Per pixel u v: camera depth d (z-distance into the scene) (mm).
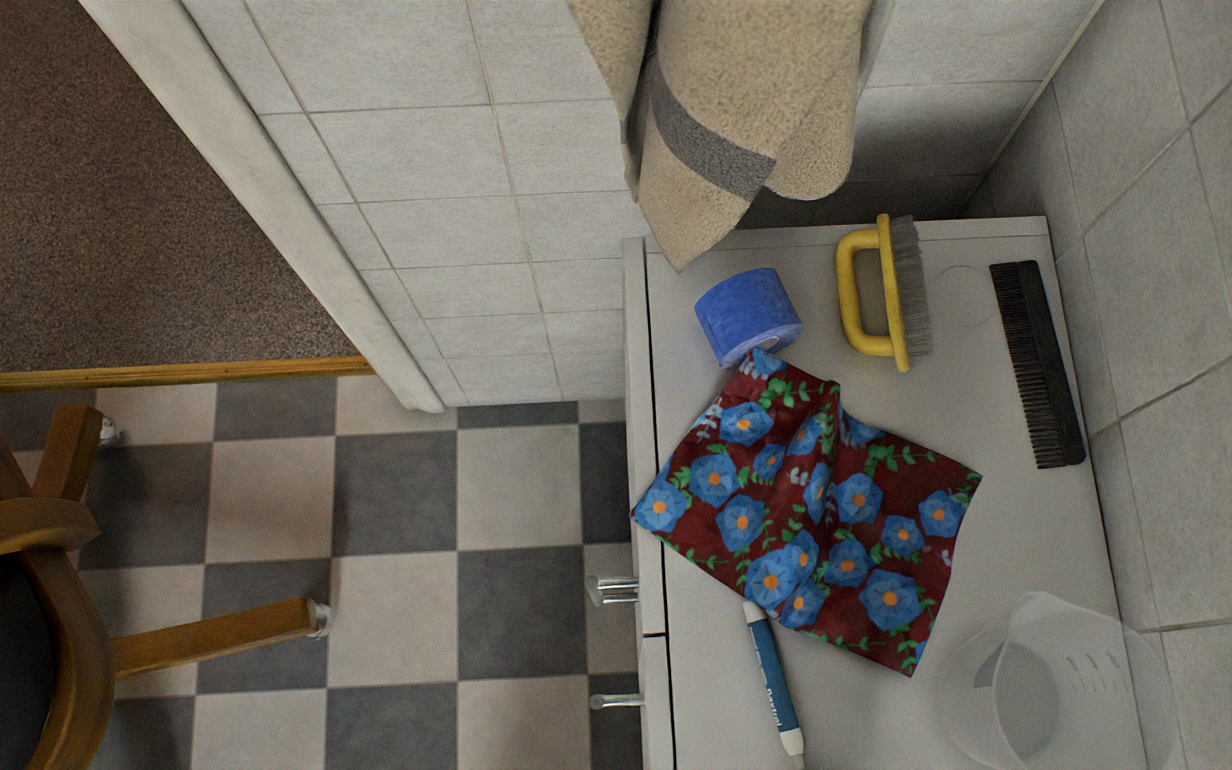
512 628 1515
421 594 1530
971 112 844
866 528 749
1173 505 657
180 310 1661
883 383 783
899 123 855
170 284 1674
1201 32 600
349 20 691
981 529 751
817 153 685
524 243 1046
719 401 757
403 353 1328
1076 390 781
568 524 1559
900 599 718
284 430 1603
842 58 502
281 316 1657
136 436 1601
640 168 768
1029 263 807
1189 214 622
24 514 932
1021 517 753
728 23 489
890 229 774
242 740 1471
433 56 734
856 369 786
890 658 711
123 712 1483
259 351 1640
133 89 1779
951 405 778
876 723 712
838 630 714
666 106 596
